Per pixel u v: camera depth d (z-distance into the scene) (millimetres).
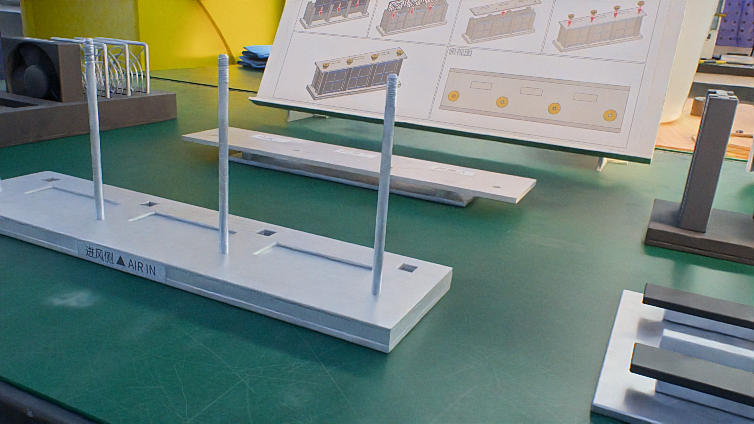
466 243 399
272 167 541
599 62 631
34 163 507
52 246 343
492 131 655
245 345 263
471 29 690
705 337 290
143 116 684
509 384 248
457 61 687
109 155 549
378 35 731
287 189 487
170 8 1688
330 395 233
